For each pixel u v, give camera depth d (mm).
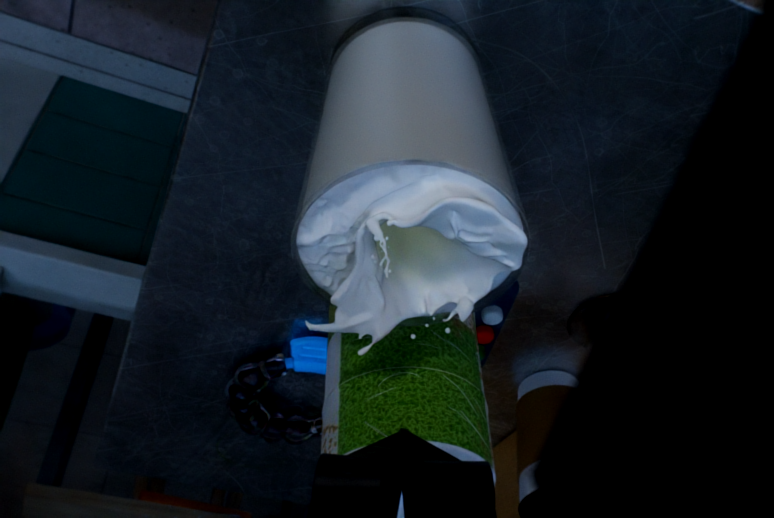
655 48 344
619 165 393
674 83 357
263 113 369
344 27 335
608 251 440
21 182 1059
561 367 525
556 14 331
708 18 333
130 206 1107
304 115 370
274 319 485
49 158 1109
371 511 203
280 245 436
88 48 1207
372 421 305
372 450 249
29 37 1192
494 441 598
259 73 352
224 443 599
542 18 333
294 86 358
